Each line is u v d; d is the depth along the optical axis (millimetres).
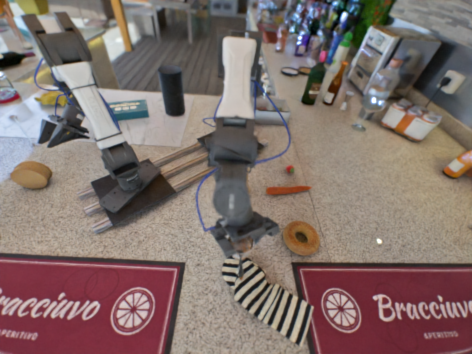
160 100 1094
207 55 4479
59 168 719
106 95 1091
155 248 550
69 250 530
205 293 485
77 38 456
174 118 985
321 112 1133
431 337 451
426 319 475
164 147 837
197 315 454
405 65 1166
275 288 479
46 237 549
